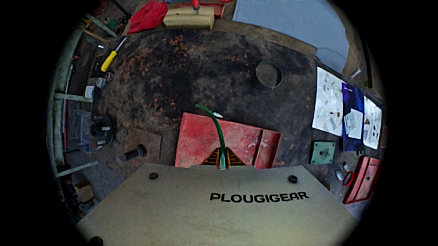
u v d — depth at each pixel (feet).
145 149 1.087
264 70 0.902
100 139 1.092
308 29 1.038
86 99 2.758
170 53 1.059
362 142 0.902
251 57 1.005
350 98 0.915
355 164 0.953
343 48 0.990
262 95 1.022
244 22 1.120
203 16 0.943
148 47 1.073
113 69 1.126
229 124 1.054
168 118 1.100
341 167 0.980
